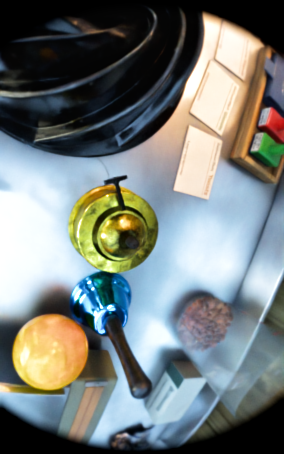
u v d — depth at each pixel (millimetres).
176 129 238
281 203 324
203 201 277
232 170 286
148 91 141
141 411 333
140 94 143
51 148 186
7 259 197
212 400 322
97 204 181
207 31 224
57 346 166
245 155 262
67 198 208
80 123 162
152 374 317
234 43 240
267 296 304
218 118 255
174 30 131
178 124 238
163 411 292
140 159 229
